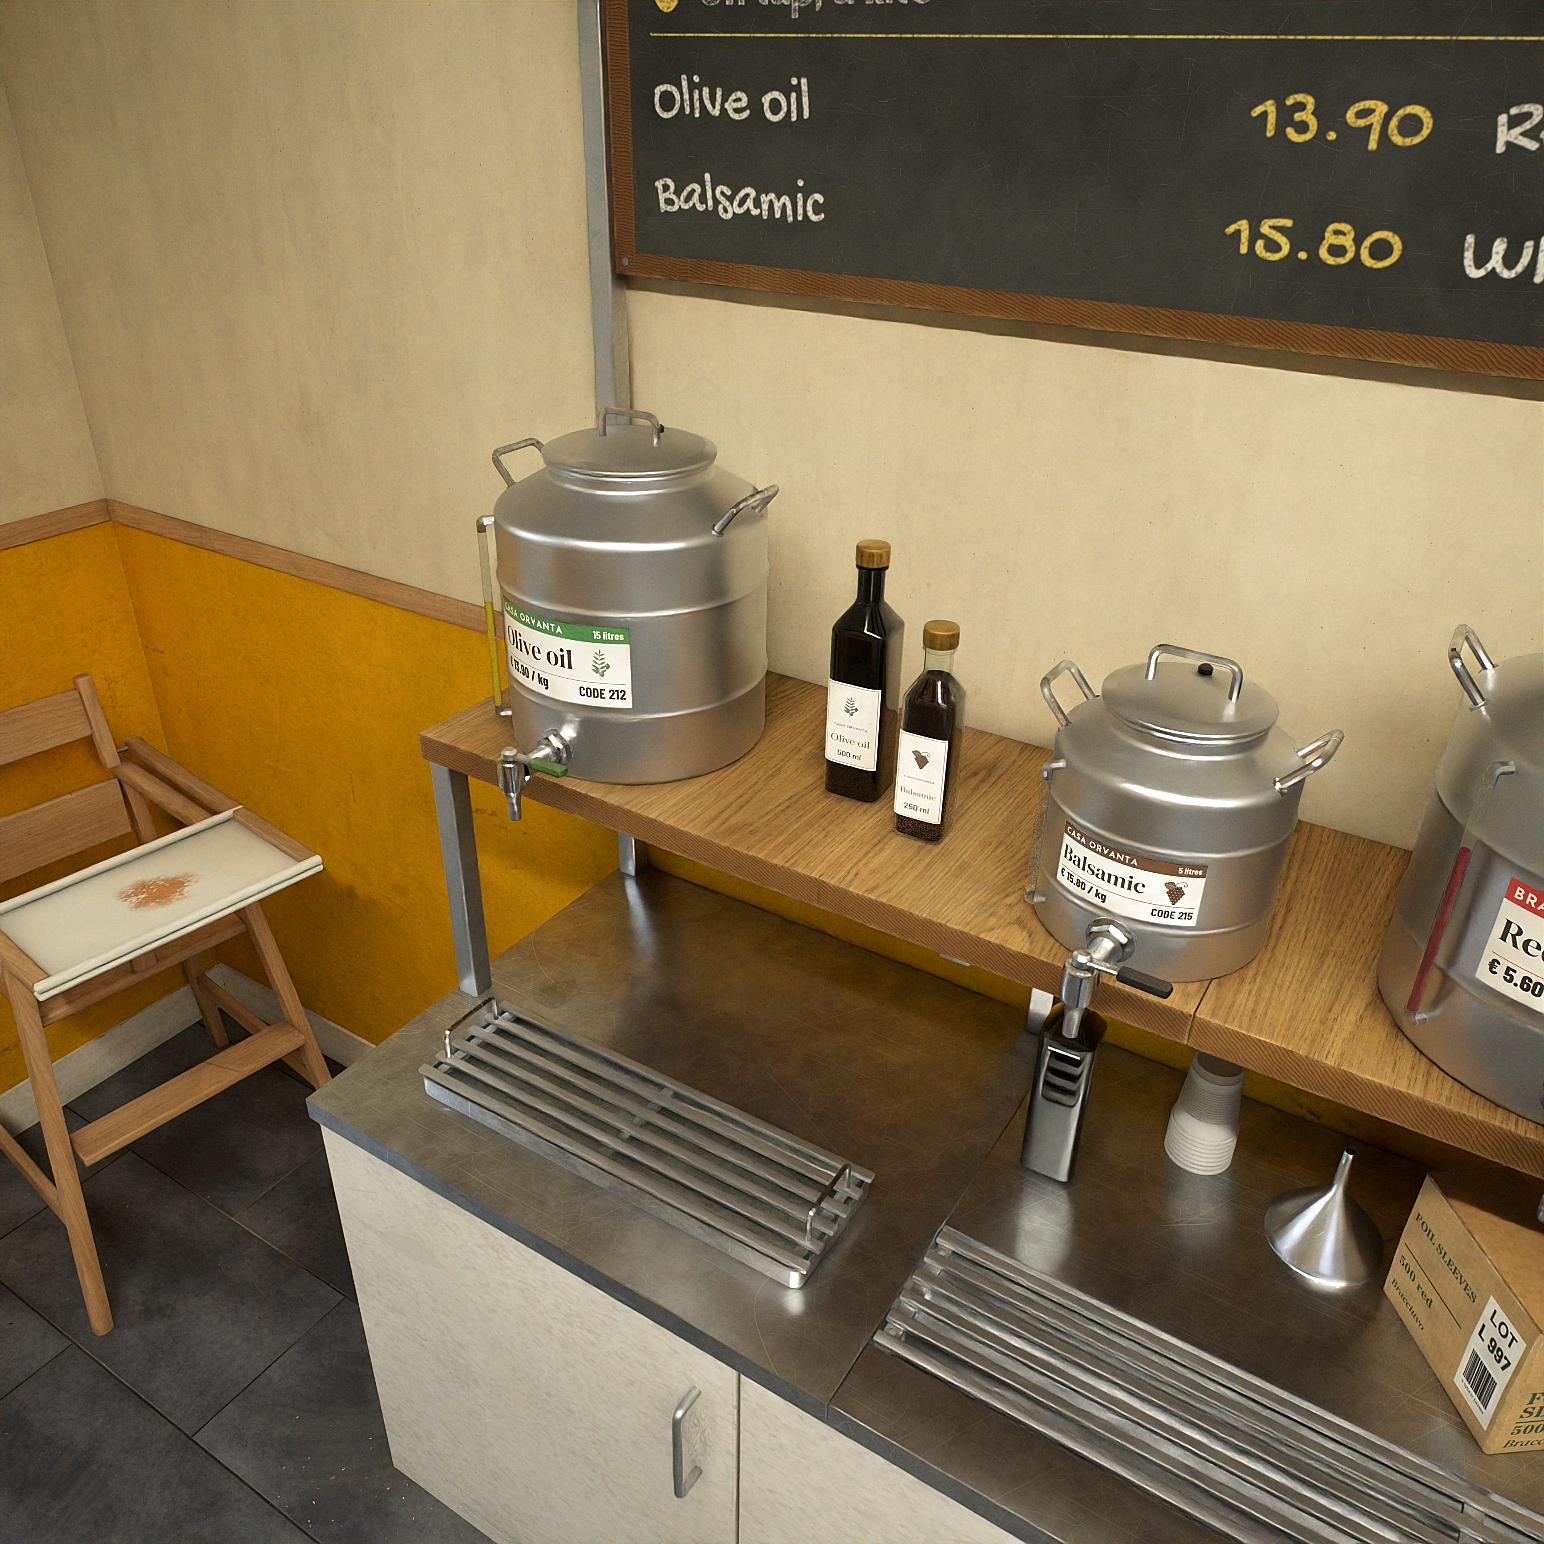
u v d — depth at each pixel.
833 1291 1.205
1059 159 1.119
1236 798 0.953
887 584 1.431
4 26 1.863
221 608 2.179
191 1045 2.654
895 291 1.252
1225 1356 1.151
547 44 1.384
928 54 1.143
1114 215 1.113
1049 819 1.067
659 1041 1.511
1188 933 1.005
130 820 2.455
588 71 1.326
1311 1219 1.236
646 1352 1.250
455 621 1.850
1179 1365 1.179
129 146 1.822
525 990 1.590
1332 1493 1.044
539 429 1.619
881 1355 1.146
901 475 1.365
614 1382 1.311
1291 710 1.239
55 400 2.113
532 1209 1.285
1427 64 0.951
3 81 1.916
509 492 1.287
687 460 1.228
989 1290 1.211
